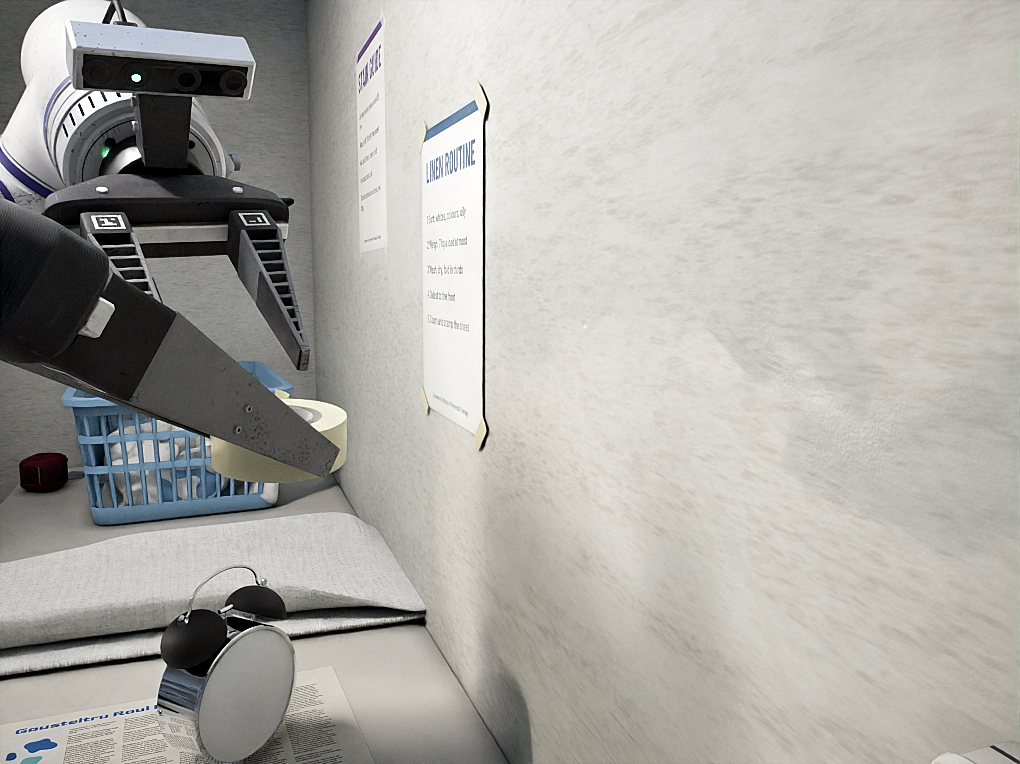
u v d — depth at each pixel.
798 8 0.319
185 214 0.443
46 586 1.015
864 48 0.288
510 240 0.637
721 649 0.388
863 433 0.297
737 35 0.357
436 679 0.830
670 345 0.421
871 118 0.287
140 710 0.764
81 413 1.270
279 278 0.418
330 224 1.563
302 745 0.710
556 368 0.562
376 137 1.109
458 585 0.819
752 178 0.352
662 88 0.417
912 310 0.274
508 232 0.640
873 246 0.289
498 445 0.684
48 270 0.192
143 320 0.225
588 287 0.509
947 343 0.261
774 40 0.334
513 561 0.661
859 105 0.292
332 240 1.546
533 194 0.588
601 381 0.497
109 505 1.403
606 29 0.472
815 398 0.320
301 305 1.865
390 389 1.094
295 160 1.820
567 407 0.547
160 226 0.434
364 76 1.174
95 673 0.836
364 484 1.321
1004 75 0.238
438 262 0.829
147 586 1.020
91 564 1.081
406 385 1.002
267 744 0.711
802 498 0.330
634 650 0.471
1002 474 0.244
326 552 1.146
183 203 0.438
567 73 0.525
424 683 0.822
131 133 0.463
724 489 0.381
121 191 0.426
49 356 0.196
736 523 0.373
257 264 0.418
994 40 0.240
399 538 1.080
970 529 0.256
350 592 0.981
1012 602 0.243
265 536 1.164
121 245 0.395
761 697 0.360
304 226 1.845
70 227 0.411
